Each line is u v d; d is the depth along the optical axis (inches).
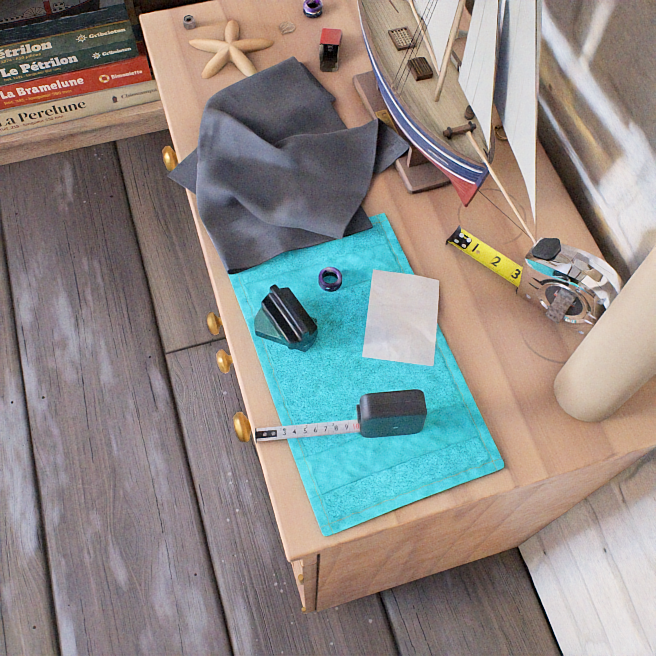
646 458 34.71
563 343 30.05
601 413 27.68
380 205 32.92
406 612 53.44
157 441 58.77
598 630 45.32
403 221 32.56
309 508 26.87
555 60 33.64
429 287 30.94
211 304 64.36
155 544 55.23
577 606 47.60
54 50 62.08
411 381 29.00
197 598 53.58
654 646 38.74
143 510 56.34
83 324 63.25
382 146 33.92
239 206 32.45
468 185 30.63
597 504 41.14
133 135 72.37
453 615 53.41
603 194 32.69
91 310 63.86
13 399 60.10
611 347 23.94
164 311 63.96
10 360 61.64
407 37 33.03
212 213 32.15
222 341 62.84
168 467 57.84
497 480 27.47
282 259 31.38
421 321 30.16
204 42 36.68
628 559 39.09
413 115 30.52
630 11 27.61
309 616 53.20
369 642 52.49
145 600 53.46
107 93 67.15
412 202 33.03
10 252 66.33
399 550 36.08
